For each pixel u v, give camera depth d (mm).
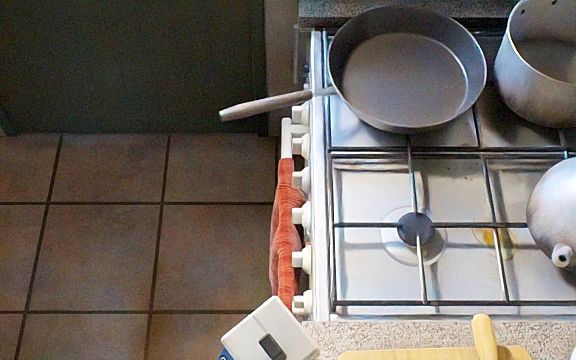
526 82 1118
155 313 1948
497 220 1125
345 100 1135
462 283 1069
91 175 2175
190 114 2162
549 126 1165
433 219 1121
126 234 2071
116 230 2078
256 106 1106
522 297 1058
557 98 1106
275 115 2160
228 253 2041
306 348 352
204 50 1918
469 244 1103
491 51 1308
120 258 2031
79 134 2253
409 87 1207
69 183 2160
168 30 1852
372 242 1104
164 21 1824
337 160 1183
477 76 1186
